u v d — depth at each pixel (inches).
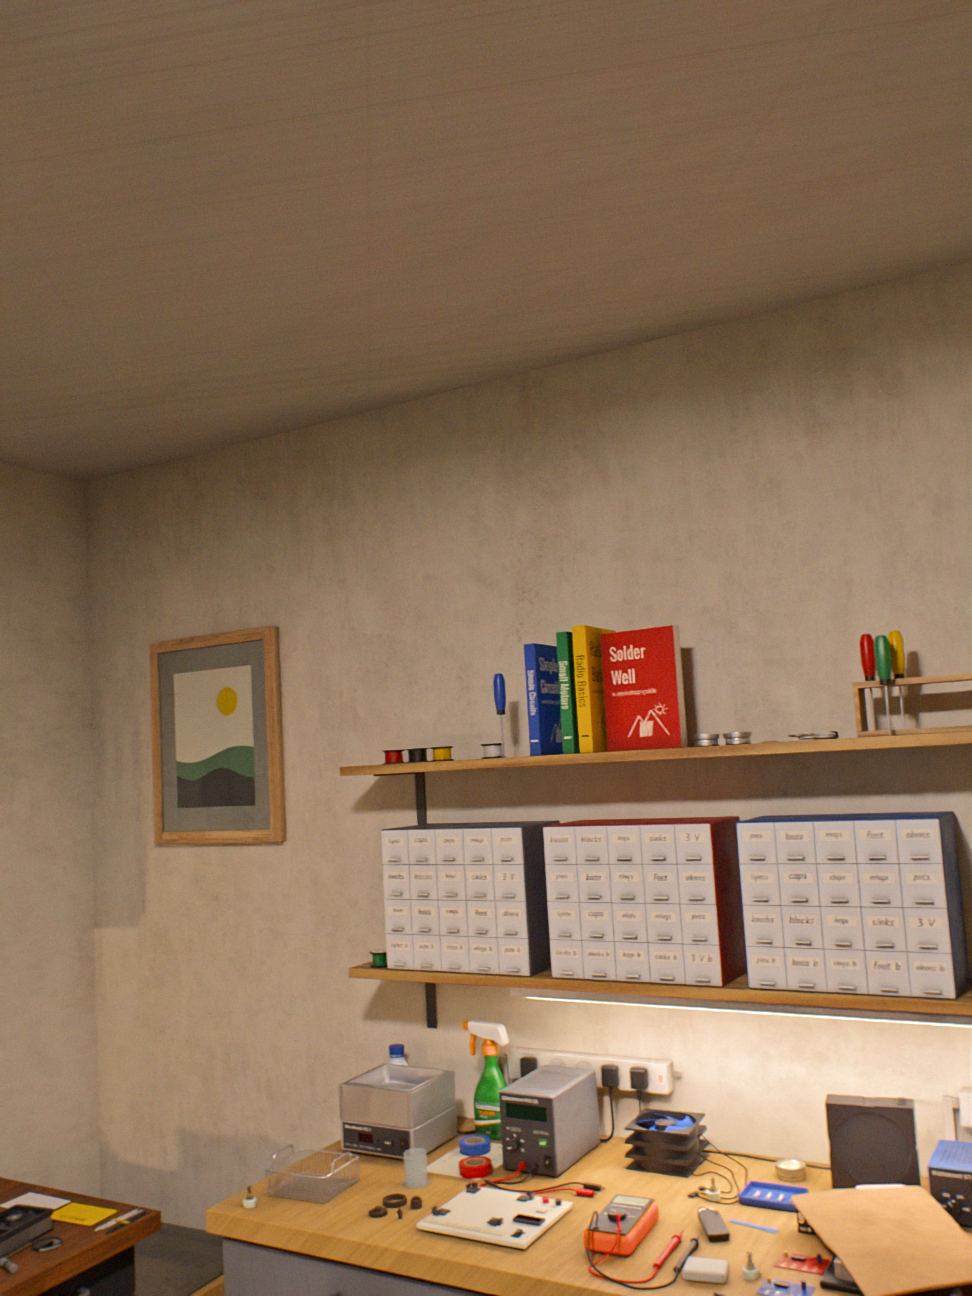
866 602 80.06
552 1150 79.14
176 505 115.17
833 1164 73.38
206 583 112.43
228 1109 107.01
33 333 81.31
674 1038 85.31
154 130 56.67
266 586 108.43
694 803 85.60
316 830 103.66
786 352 84.04
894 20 51.24
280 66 52.09
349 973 91.73
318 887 103.16
